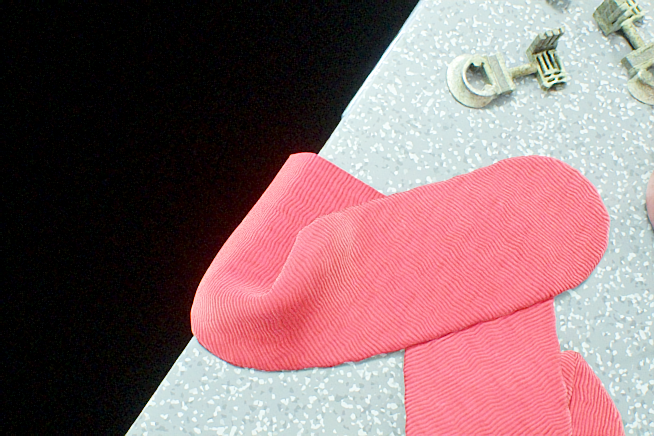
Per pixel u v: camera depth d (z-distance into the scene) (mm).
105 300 1215
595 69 368
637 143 358
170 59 1337
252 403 319
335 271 317
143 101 1313
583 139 358
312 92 1329
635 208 349
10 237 1238
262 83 1330
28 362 1184
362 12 1376
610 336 332
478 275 330
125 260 1235
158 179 1275
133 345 1197
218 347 320
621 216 348
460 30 371
